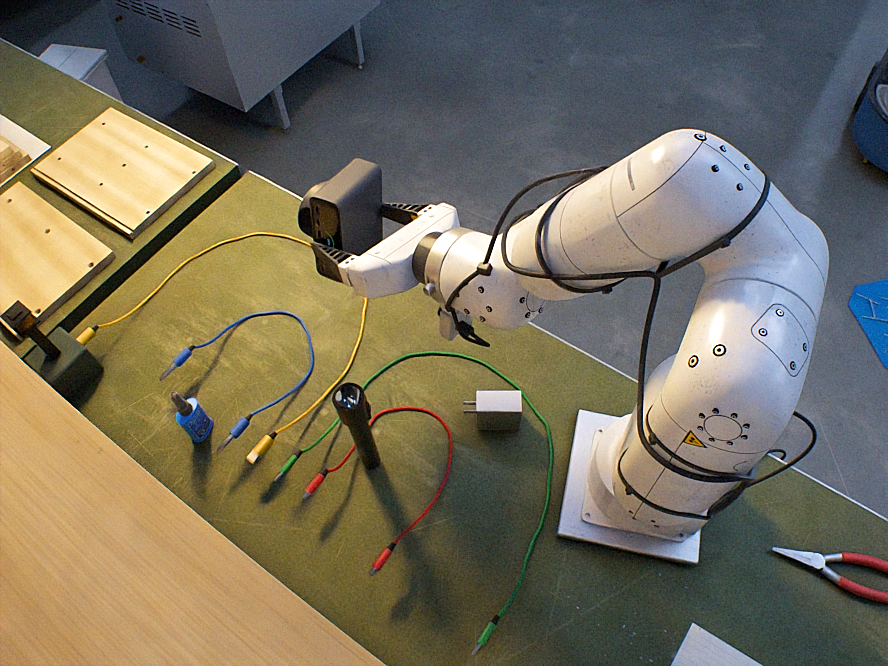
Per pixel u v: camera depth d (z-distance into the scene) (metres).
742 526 0.817
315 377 0.954
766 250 0.420
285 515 0.846
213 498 0.860
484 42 2.774
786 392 0.387
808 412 1.818
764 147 2.390
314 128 2.515
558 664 0.740
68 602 0.412
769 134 2.428
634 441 0.499
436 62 2.709
